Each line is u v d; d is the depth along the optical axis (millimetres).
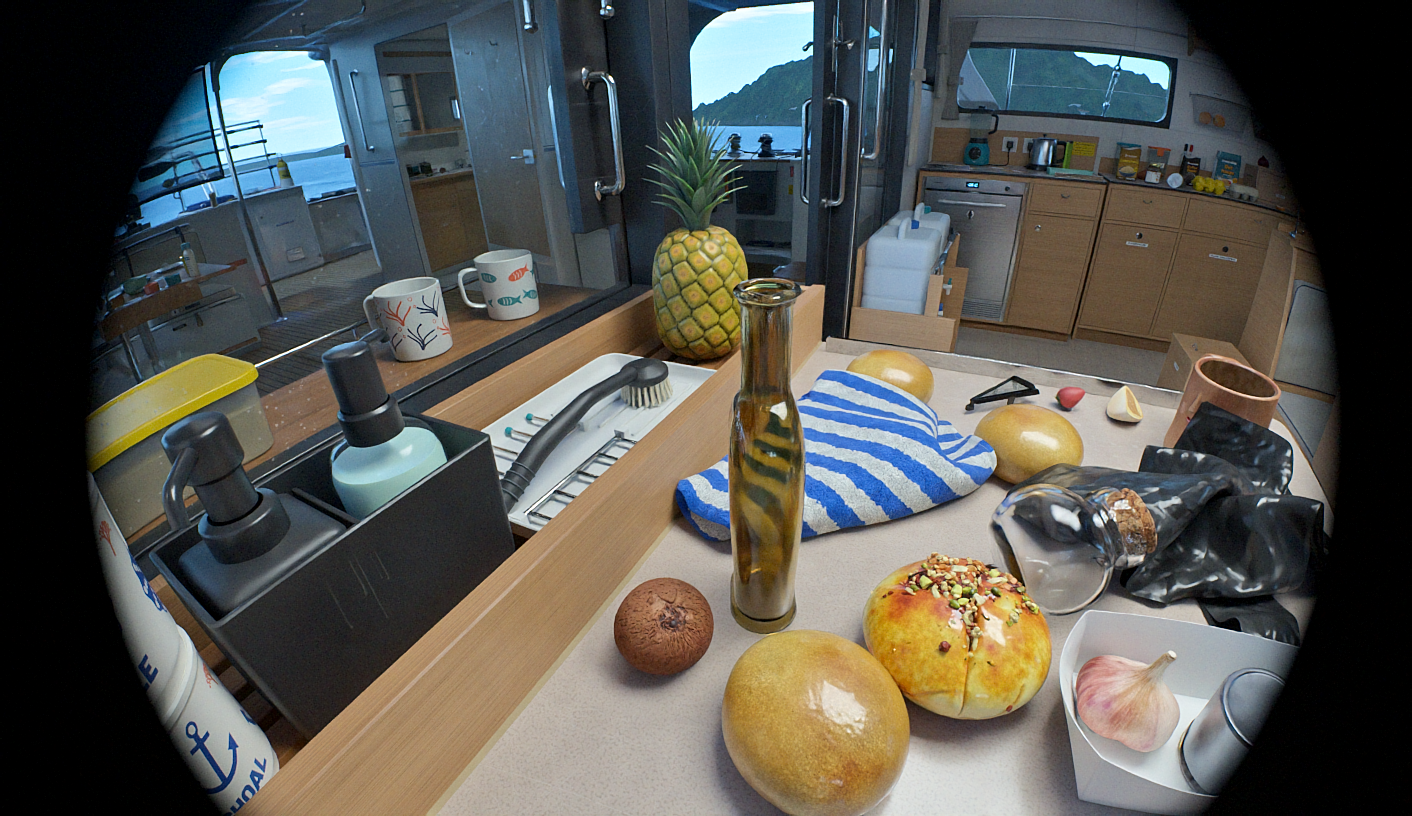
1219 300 2561
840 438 459
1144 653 282
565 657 328
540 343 637
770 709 244
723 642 335
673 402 577
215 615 236
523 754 275
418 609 307
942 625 276
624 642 303
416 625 308
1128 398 536
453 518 318
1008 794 244
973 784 251
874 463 420
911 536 410
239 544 234
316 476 325
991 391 578
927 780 255
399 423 310
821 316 727
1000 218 2816
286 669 235
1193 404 443
